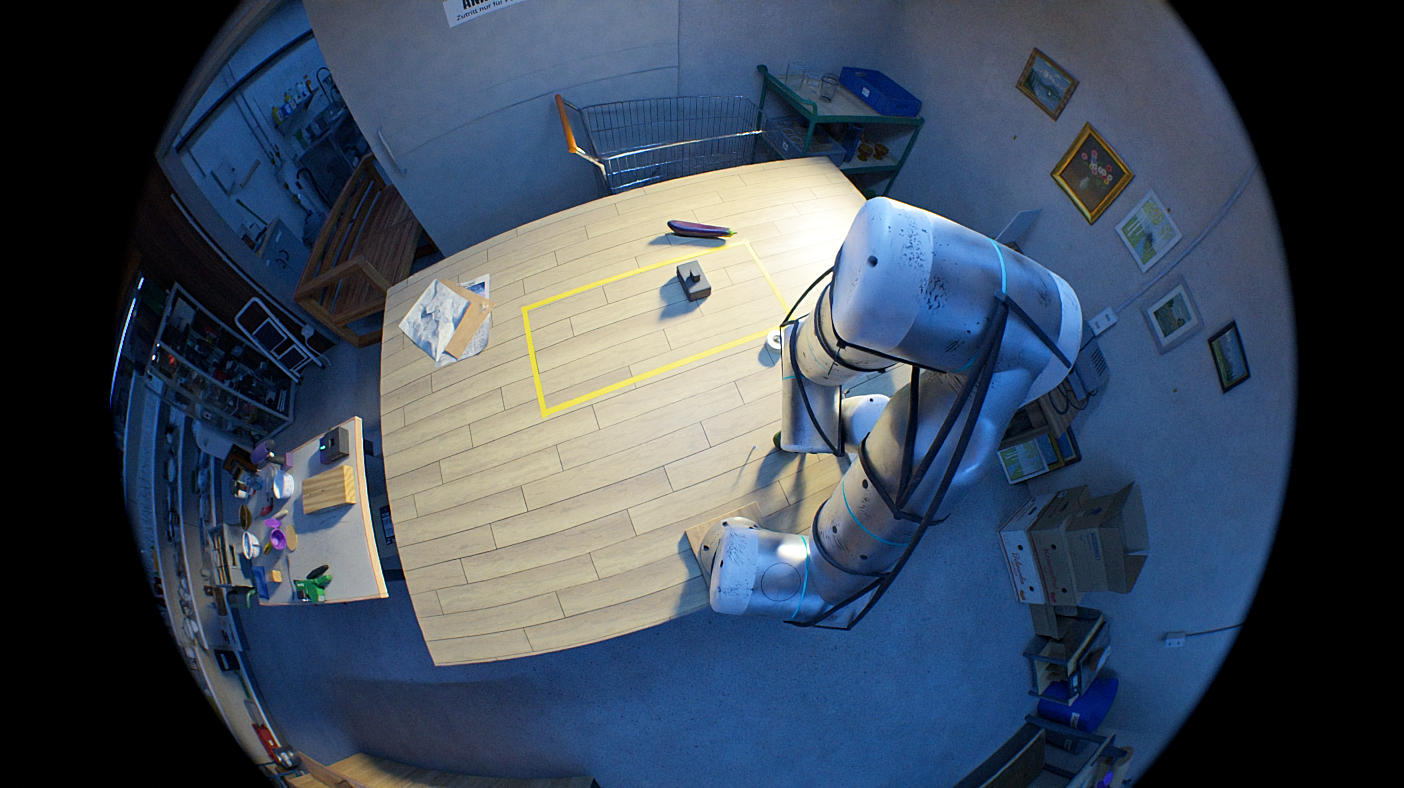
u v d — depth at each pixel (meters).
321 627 1.010
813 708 1.191
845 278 0.222
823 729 1.135
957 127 1.352
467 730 0.985
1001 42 0.795
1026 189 1.146
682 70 1.420
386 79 0.732
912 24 1.169
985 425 0.203
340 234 1.505
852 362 0.333
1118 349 0.903
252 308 1.019
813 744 1.098
